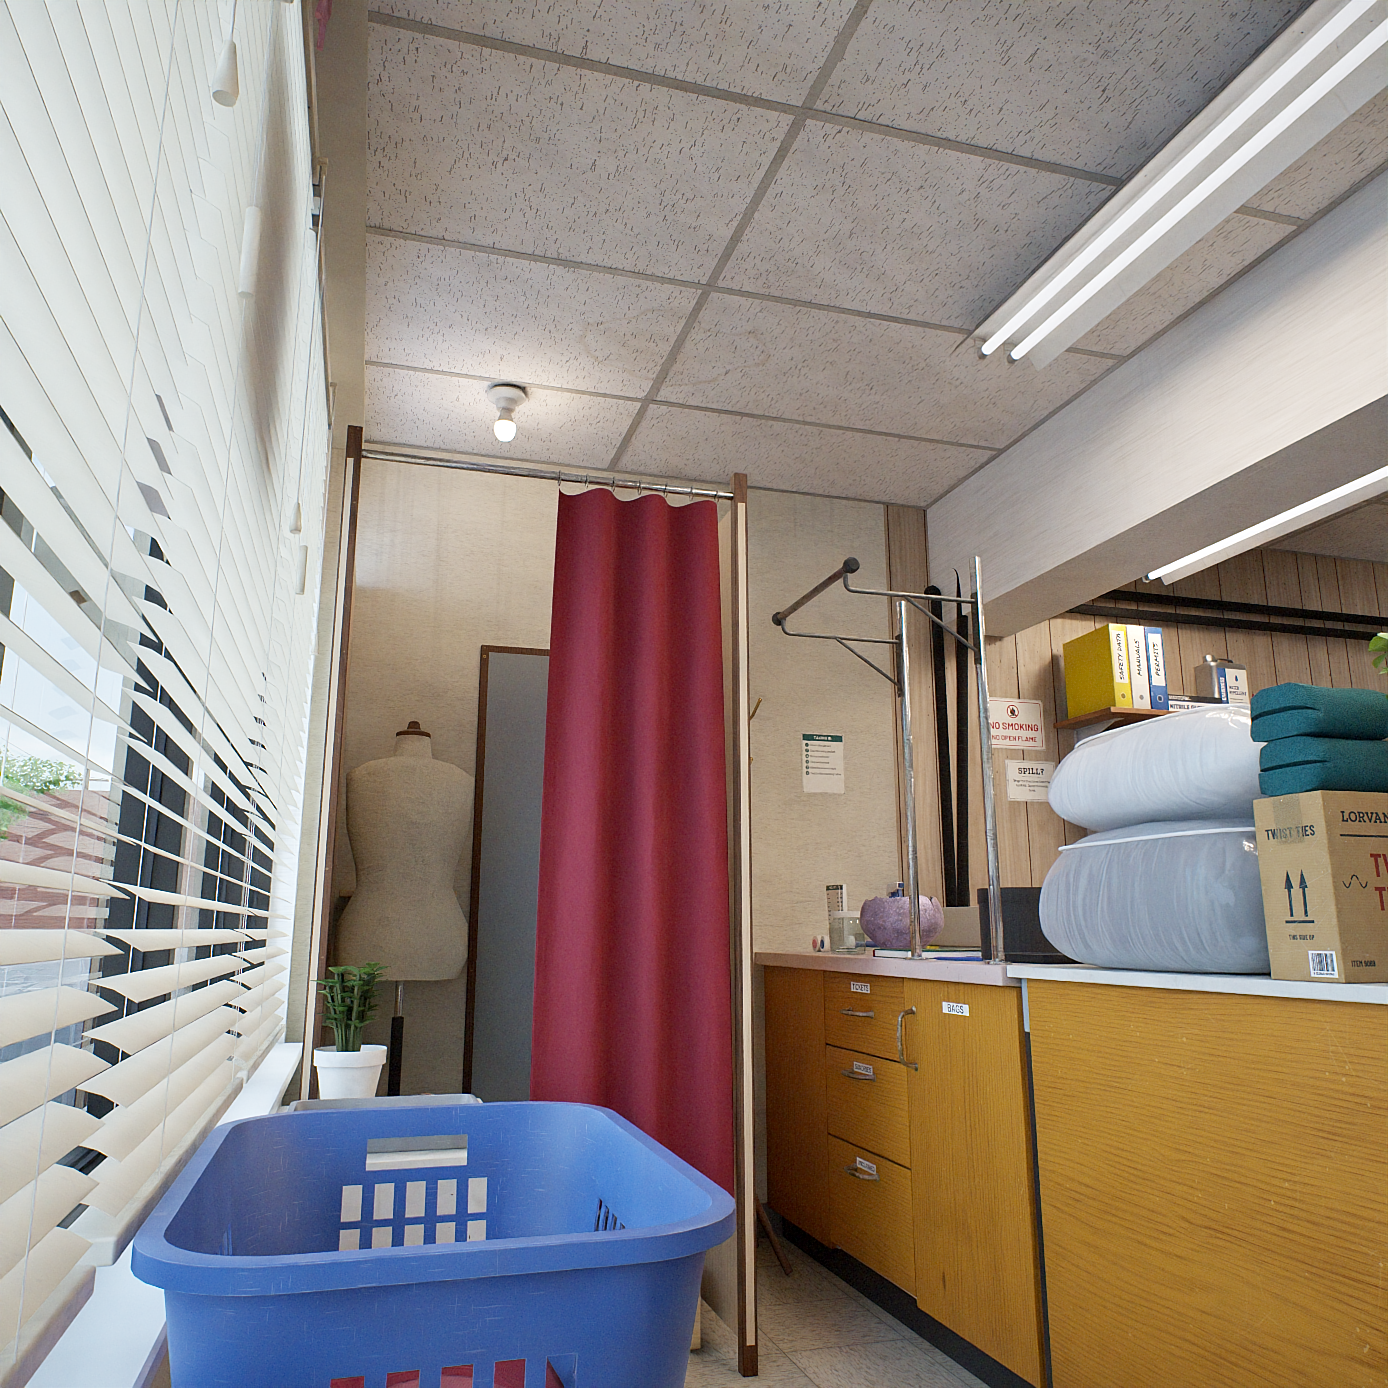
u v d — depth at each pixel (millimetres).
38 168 488
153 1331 849
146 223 684
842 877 3669
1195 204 2206
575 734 2506
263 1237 1127
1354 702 1553
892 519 4016
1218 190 2220
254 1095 2055
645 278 2625
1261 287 2553
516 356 2983
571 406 3272
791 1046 3263
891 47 1941
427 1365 694
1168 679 4218
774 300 2716
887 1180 2636
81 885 600
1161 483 2842
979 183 2290
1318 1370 1450
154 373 732
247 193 1060
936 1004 2464
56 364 521
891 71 1996
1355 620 4465
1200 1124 1677
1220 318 2674
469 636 3480
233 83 754
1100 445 3096
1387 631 4588
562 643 2562
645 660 2565
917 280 2631
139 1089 789
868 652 3873
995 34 1911
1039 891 2526
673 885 2530
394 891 2880
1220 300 2678
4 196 456
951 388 3158
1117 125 2126
